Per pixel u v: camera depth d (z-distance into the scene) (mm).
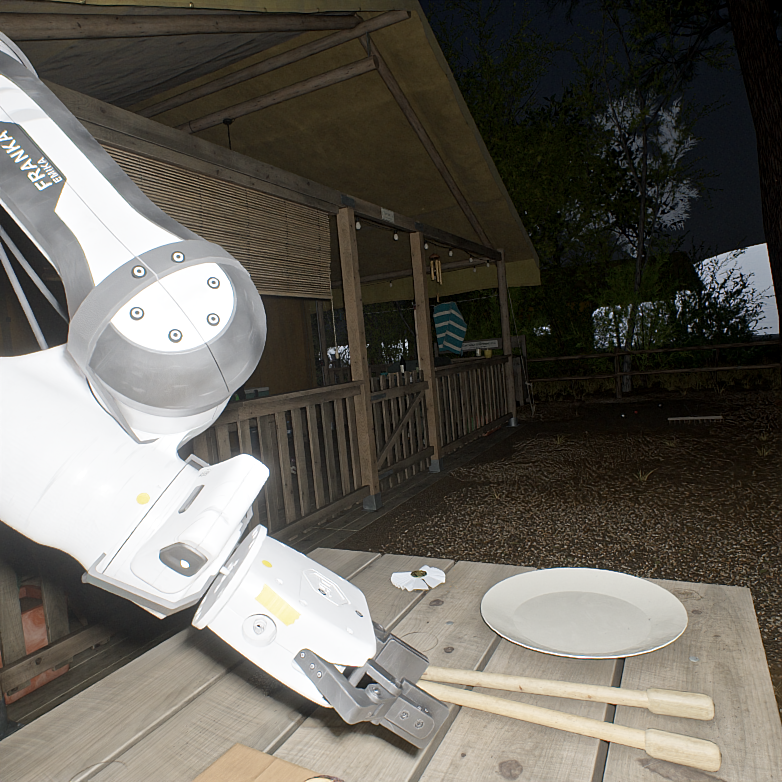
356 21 4385
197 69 4454
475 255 7542
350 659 355
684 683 600
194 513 320
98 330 286
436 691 599
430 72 4850
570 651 671
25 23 2134
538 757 513
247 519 387
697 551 2822
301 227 3553
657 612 733
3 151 310
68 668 2212
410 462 4675
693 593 797
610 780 479
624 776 482
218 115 5083
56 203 305
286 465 3316
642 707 562
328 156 5920
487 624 762
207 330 299
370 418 4074
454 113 5224
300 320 8443
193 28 2900
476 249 6390
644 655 657
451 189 6179
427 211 6687
